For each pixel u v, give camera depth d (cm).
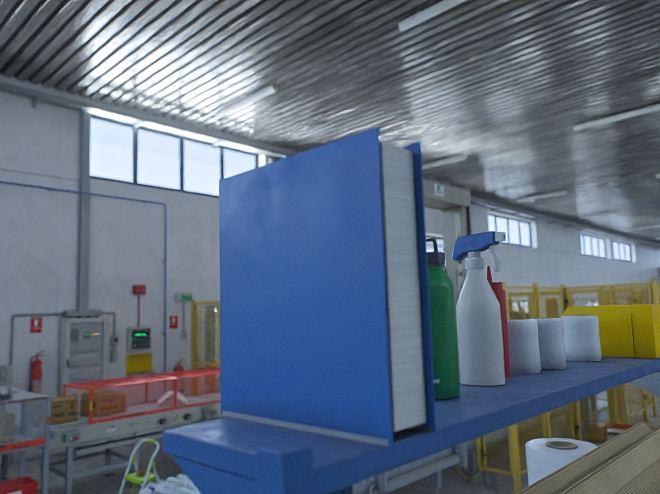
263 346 66.0
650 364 118.2
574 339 124.0
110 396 623.1
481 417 65.6
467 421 63.3
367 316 54.7
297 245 62.8
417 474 495.8
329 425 57.5
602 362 120.8
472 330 90.7
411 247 58.9
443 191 866.7
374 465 50.9
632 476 116.0
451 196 883.0
